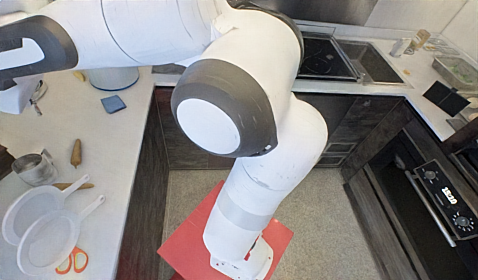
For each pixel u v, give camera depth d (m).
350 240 1.705
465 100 1.224
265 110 0.204
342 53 1.515
